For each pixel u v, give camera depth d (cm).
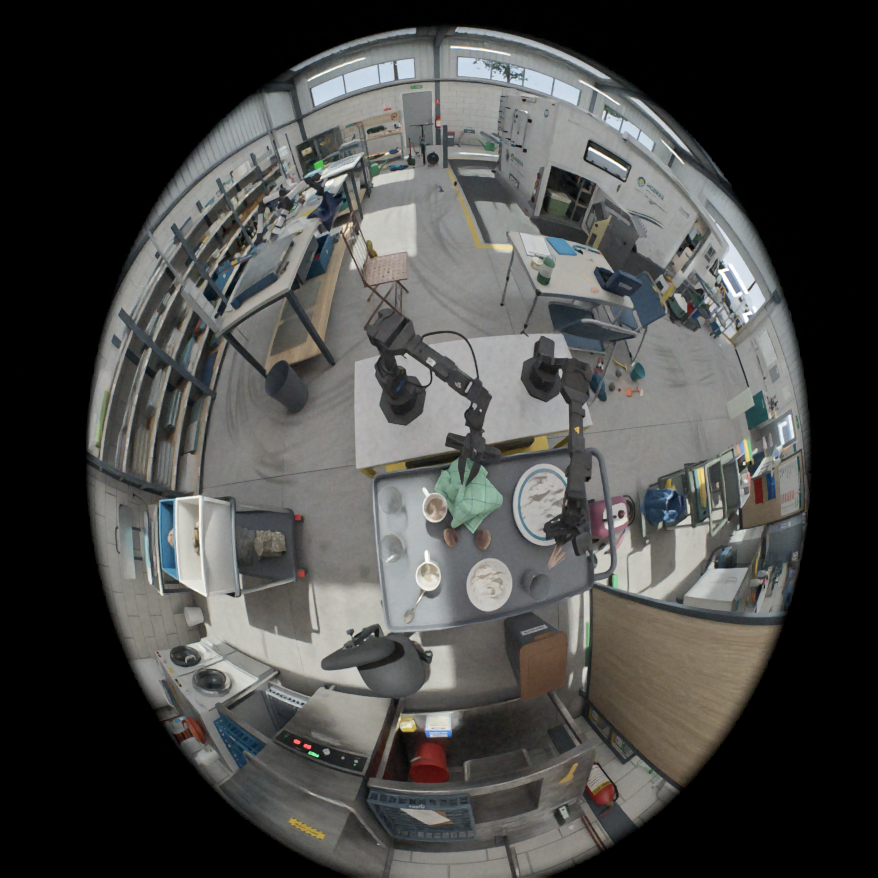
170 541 58.6
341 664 67.2
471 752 101.5
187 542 64.9
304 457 170.1
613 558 64.0
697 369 202.0
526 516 71.9
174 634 71.5
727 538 144.0
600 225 128.1
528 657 96.6
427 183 279.7
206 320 82.5
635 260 250.6
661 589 142.4
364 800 36.0
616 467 168.6
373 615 145.8
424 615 67.6
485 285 208.1
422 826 35.2
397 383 85.7
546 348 99.8
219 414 181.2
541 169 177.2
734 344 248.6
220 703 46.0
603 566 151.6
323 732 71.5
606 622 111.8
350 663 67.8
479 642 142.1
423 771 86.7
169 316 93.5
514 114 141.9
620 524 136.0
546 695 112.5
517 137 183.8
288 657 132.4
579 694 125.8
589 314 152.1
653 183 107.2
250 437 174.4
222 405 183.6
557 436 174.0
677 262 247.2
